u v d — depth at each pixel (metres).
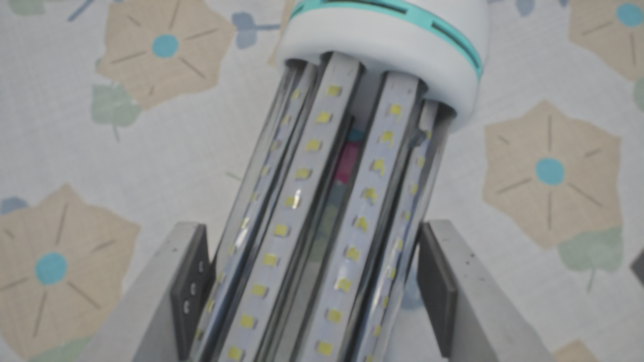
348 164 0.181
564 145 0.183
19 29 0.197
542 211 0.176
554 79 0.190
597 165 0.180
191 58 0.193
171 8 0.199
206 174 0.179
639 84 0.190
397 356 0.162
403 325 0.165
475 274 0.113
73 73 0.191
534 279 0.169
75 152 0.182
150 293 0.106
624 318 0.165
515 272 0.170
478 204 0.176
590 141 0.183
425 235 0.134
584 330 0.164
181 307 0.112
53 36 0.196
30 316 0.165
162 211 0.176
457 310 0.112
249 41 0.195
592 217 0.175
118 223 0.174
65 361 0.161
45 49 0.194
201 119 0.186
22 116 0.186
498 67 0.192
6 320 0.165
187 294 0.118
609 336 0.164
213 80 0.190
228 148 0.182
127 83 0.190
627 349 0.162
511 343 0.091
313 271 0.170
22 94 0.188
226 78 0.190
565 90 0.189
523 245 0.172
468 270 0.115
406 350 0.162
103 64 0.192
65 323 0.165
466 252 0.123
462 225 0.174
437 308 0.122
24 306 0.166
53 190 0.178
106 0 0.200
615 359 0.162
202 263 0.132
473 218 0.175
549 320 0.165
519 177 0.179
